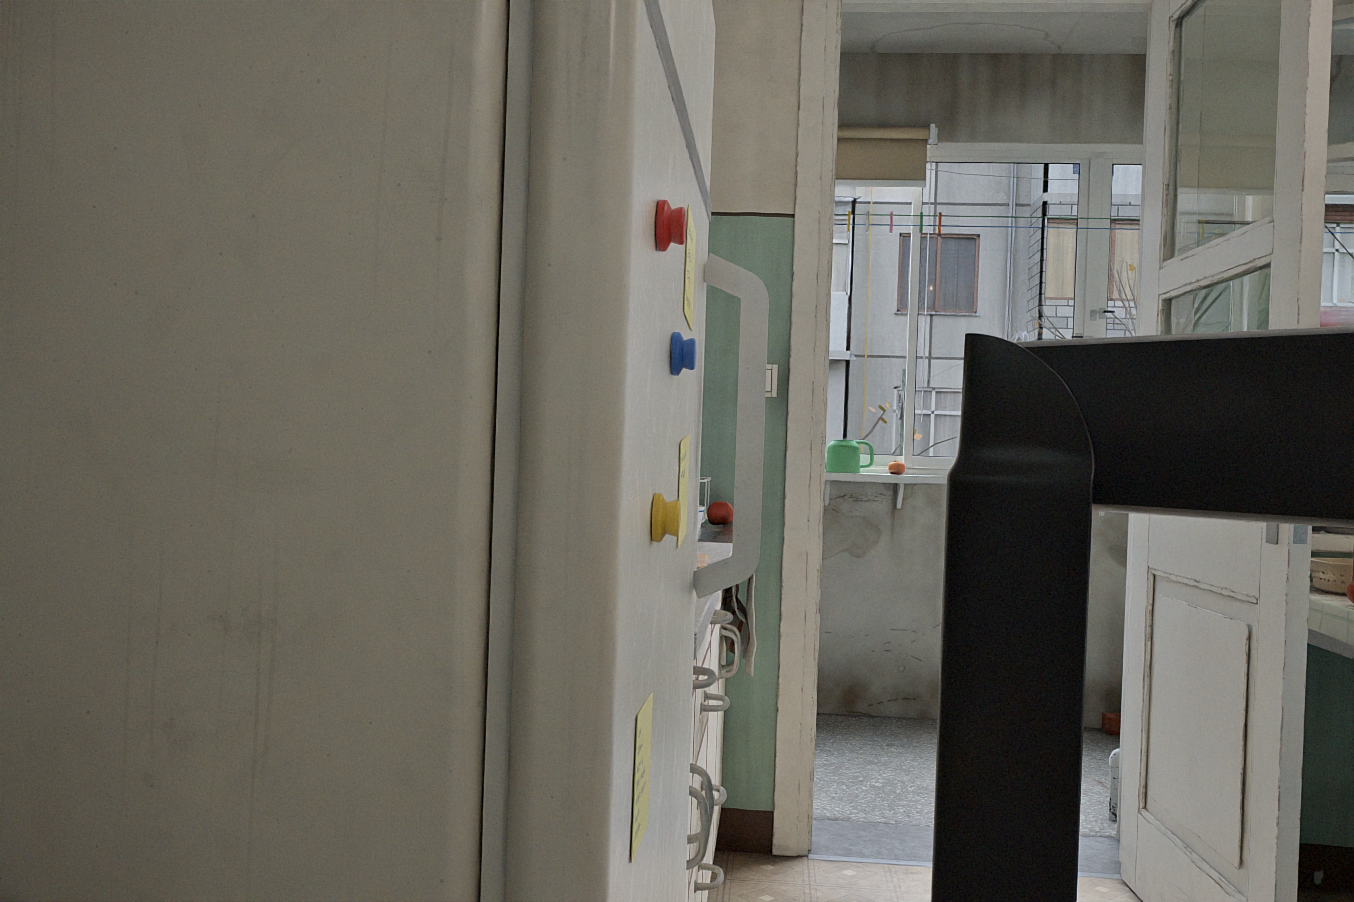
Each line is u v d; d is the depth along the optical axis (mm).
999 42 4382
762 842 2954
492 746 529
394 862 522
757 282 1008
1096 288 4486
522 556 519
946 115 4519
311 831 525
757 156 2943
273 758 526
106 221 532
